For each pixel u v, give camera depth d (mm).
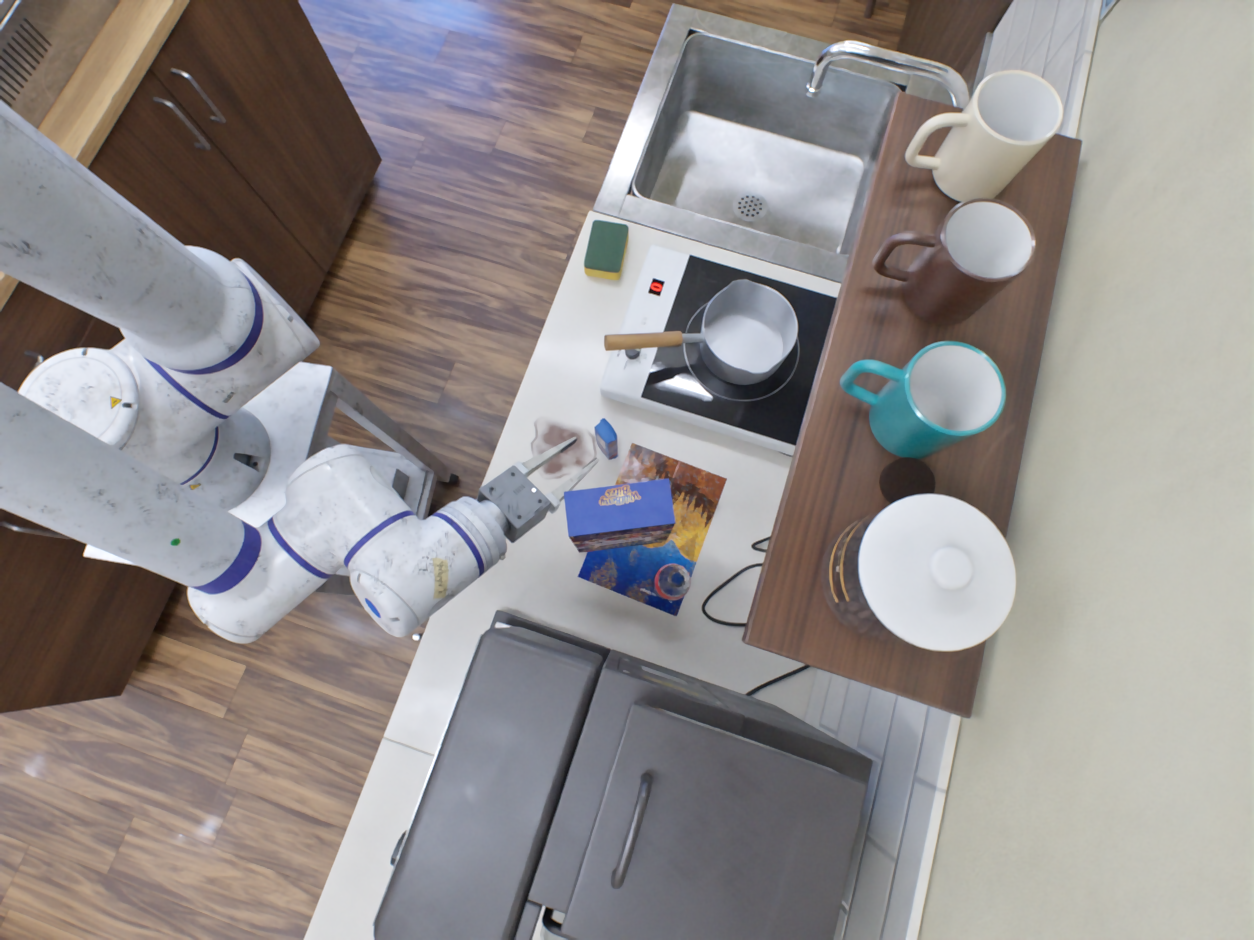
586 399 1080
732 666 980
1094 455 506
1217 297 431
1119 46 681
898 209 646
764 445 1037
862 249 636
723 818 495
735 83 1341
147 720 1809
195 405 871
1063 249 661
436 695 970
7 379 1205
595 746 581
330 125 1845
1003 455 587
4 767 1781
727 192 1402
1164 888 336
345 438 2001
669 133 1384
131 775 1776
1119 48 679
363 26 2370
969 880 492
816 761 578
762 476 1049
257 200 1666
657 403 1026
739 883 485
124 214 597
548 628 964
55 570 1431
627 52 2341
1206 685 349
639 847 490
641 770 503
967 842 509
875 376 605
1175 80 559
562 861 559
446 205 2194
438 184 2213
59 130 1206
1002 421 594
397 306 2106
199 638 1861
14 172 472
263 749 1791
